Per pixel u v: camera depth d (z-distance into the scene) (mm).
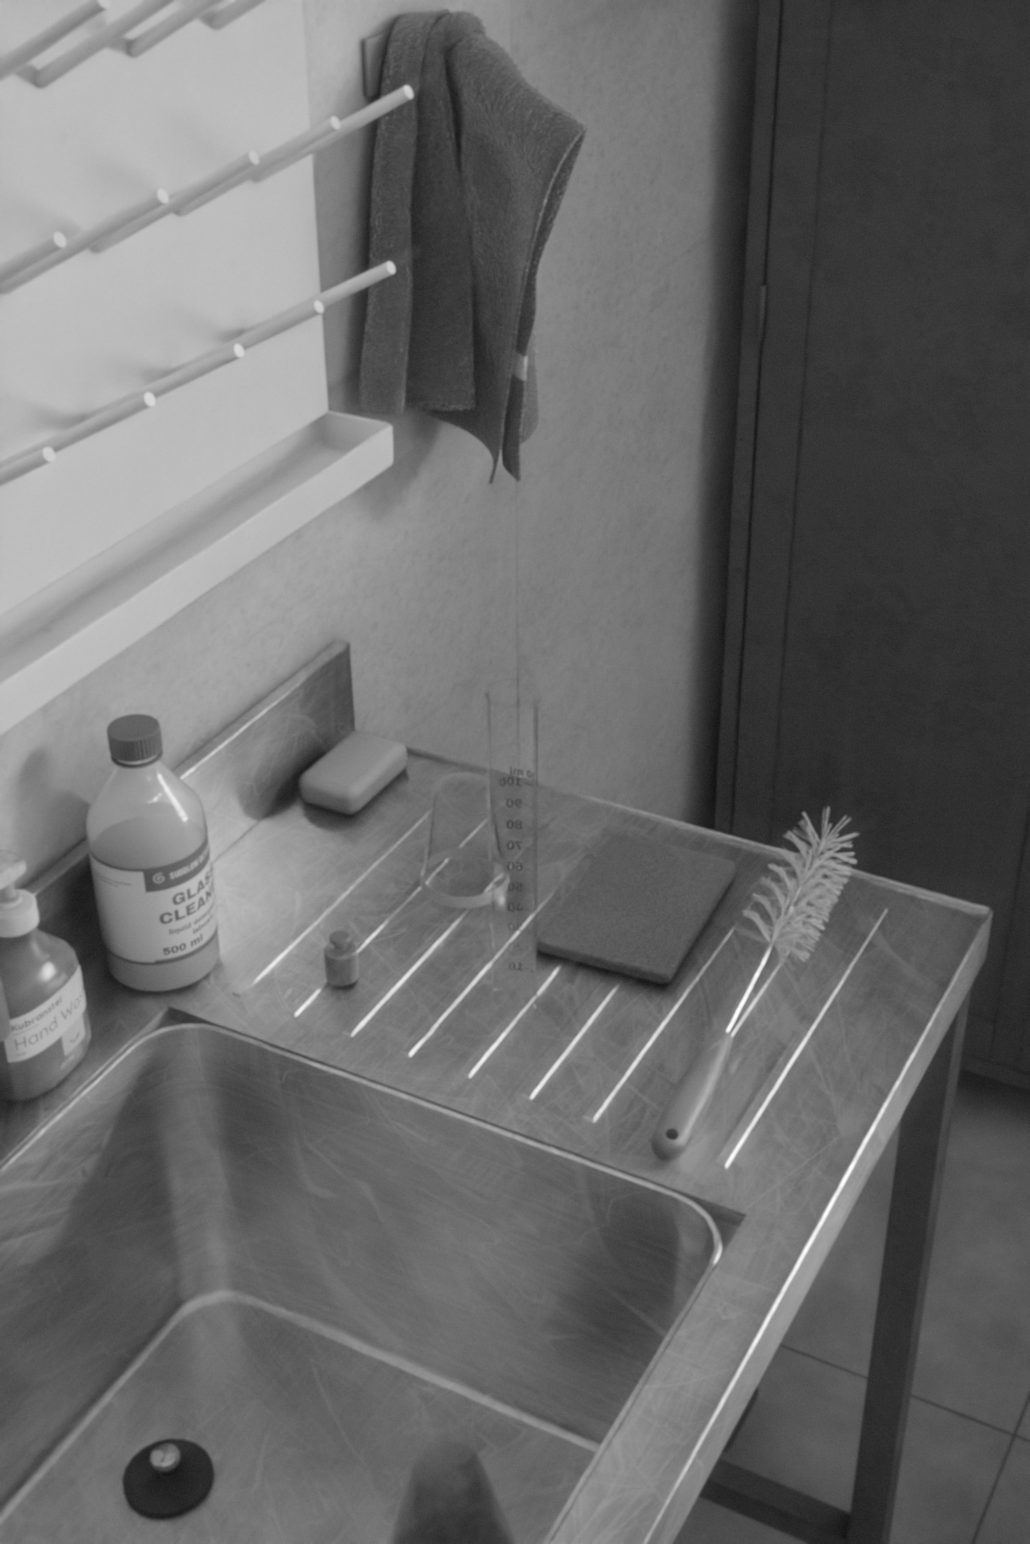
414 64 1412
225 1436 1324
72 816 1330
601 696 2128
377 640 1650
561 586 1960
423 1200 1290
